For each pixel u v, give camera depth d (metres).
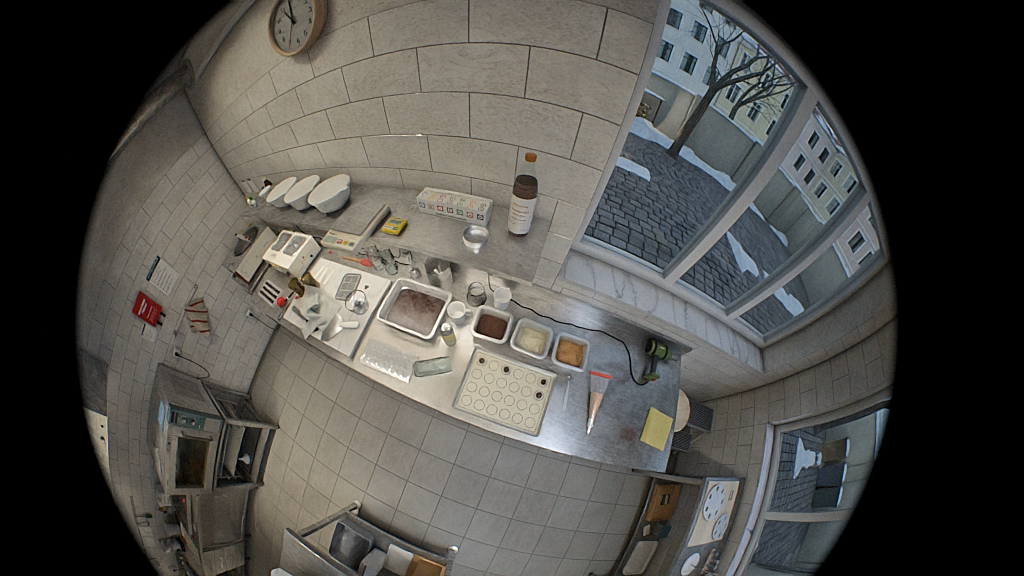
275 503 1.275
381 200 0.794
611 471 1.607
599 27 0.166
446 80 0.393
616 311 1.048
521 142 0.526
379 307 1.091
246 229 1.223
